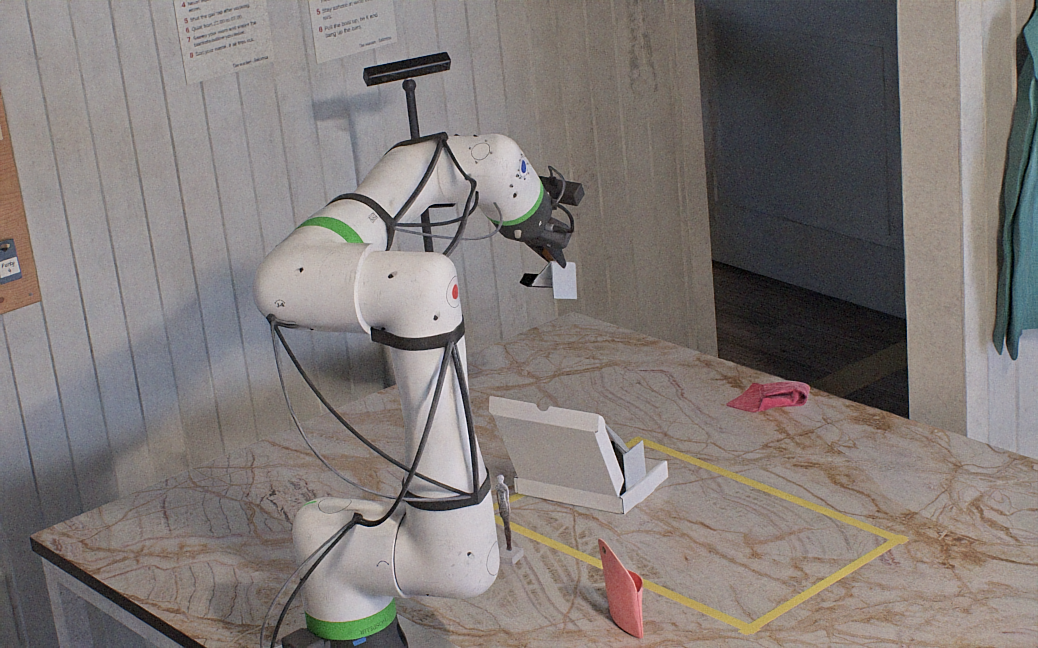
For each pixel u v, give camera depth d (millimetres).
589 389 3895
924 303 3587
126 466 4111
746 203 6404
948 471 3414
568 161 4703
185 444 4196
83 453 4040
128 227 3991
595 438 3291
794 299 6229
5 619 4011
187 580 3326
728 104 6324
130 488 4129
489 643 3037
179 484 3680
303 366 4339
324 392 4390
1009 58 3462
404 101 4354
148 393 4106
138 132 3959
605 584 3051
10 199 3798
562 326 4218
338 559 2877
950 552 3153
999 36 3420
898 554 3164
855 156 5937
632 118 4792
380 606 2936
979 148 3441
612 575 2995
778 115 6153
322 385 4383
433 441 2762
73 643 3587
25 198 3836
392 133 4352
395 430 3807
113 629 4178
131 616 3327
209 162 4085
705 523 3327
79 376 3995
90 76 3866
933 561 3132
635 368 3968
